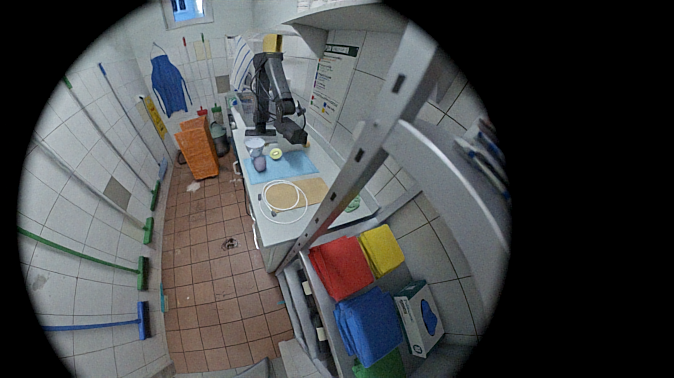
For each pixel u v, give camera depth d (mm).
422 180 72
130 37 583
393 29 131
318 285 358
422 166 69
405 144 76
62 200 365
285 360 627
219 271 1211
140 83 1006
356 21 170
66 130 342
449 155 56
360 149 121
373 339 230
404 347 243
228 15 758
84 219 500
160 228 1356
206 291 1118
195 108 1692
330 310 323
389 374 196
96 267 523
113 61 535
